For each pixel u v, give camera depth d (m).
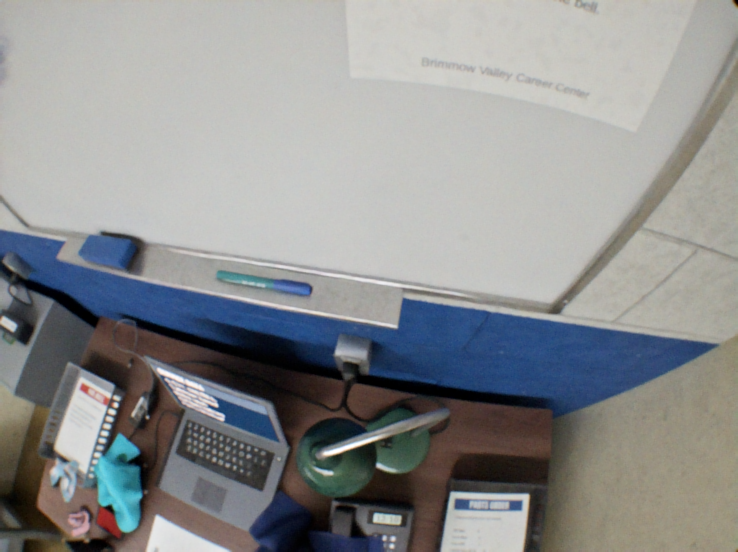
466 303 0.465
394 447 0.750
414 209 0.310
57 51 0.190
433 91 0.204
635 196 0.223
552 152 0.218
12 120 0.267
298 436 0.794
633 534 0.460
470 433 0.776
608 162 0.207
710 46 0.099
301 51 0.195
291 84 0.219
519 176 0.247
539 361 0.603
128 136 0.286
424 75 0.194
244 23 0.179
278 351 0.905
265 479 0.713
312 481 0.477
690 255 0.264
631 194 0.223
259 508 0.675
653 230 0.258
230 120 0.256
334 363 0.884
